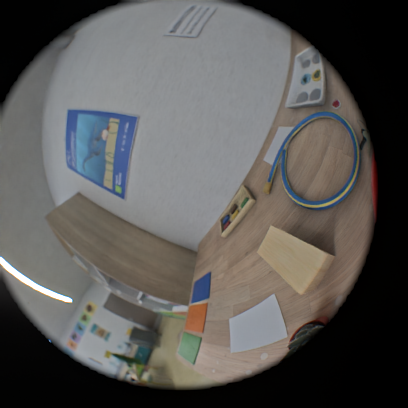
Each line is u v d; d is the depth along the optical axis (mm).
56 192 997
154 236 785
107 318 1948
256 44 149
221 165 482
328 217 82
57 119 516
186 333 233
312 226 113
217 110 380
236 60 242
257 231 272
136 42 235
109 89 393
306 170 158
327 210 88
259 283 169
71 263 1773
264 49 152
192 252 772
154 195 633
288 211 189
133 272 526
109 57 282
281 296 99
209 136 437
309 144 150
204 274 439
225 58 249
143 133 486
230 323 147
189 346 158
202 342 148
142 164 561
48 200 1072
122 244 642
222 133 419
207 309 263
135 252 634
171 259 678
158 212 686
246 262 251
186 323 287
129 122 463
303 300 53
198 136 447
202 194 568
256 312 119
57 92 386
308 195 142
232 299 208
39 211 904
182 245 790
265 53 166
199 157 488
